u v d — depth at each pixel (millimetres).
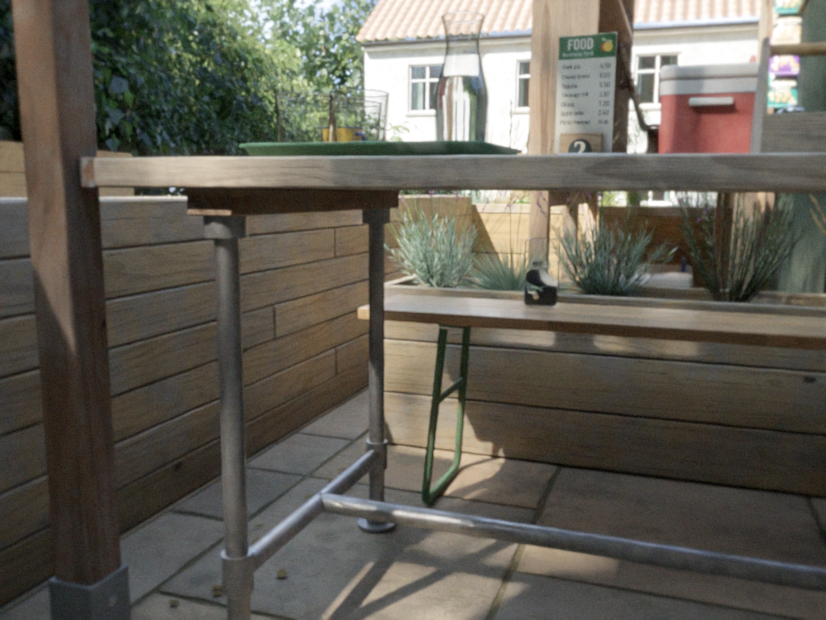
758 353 1808
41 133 997
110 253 1500
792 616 1308
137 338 1589
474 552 1526
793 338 1434
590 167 798
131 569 1445
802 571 1105
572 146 1300
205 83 7476
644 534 1612
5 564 1306
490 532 1249
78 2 1003
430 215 3383
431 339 2076
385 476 1931
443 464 2016
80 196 1027
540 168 815
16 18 983
